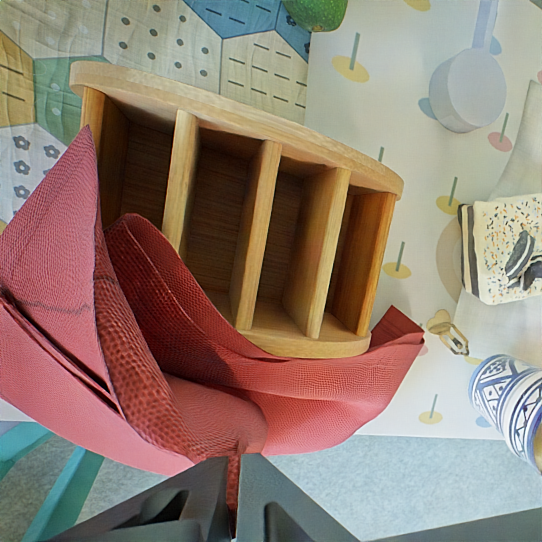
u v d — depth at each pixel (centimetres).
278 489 10.1
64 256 14.8
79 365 16.8
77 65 17.3
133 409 10.7
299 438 33.0
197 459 10.6
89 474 54.0
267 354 19.4
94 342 13.5
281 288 29.1
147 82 16.4
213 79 25.2
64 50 22.0
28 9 21.1
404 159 31.7
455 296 36.7
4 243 16.9
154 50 23.7
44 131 22.6
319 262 21.3
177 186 17.7
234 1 24.7
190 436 11.1
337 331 25.2
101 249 12.1
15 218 16.9
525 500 175.4
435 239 34.5
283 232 28.3
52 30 21.7
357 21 28.0
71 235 14.5
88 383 19.7
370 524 142.8
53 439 96.6
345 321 27.7
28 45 21.4
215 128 19.0
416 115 31.2
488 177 35.2
